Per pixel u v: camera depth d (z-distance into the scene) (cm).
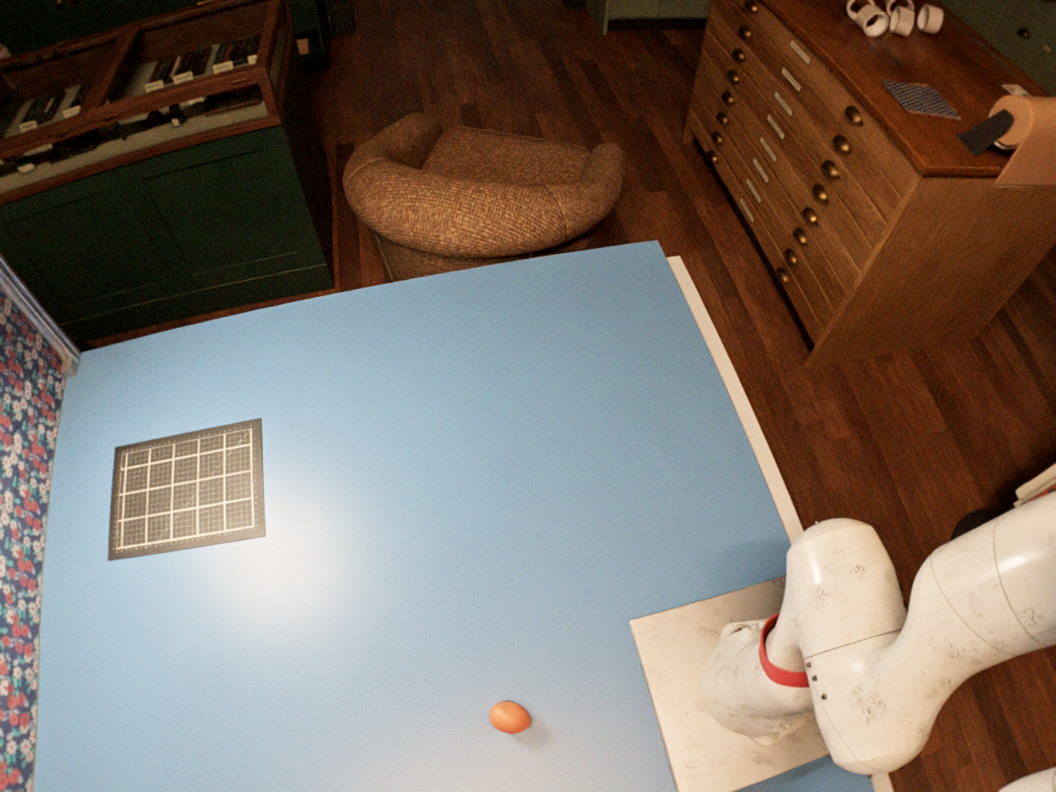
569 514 98.4
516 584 92.7
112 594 89.4
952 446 193.6
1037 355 214.9
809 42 159.5
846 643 50.7
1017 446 193.5
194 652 85.7
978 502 182.8
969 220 151.5
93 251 180.9
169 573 91.8
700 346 114.9
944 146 133.9
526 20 330.5
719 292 225.3
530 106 282.8
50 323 103.0
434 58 307.1
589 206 155.2
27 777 72.3
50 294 188.8
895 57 157.3
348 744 80.2
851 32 163.4
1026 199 146.6
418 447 104.1
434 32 323.0
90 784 73.7
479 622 89.8
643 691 84.7
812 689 53.4
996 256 169.9
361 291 120.9
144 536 94.5
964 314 199.1
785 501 99.8
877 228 155.5
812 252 190.4
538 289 121.2
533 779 78.5
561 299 120.0
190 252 194.4
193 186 172.8
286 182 180.7
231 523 96.4
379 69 302.3
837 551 54.7
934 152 132.0
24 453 91.9
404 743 80.7
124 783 74.4
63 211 163.7
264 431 105.2
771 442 194.5
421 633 88.8
